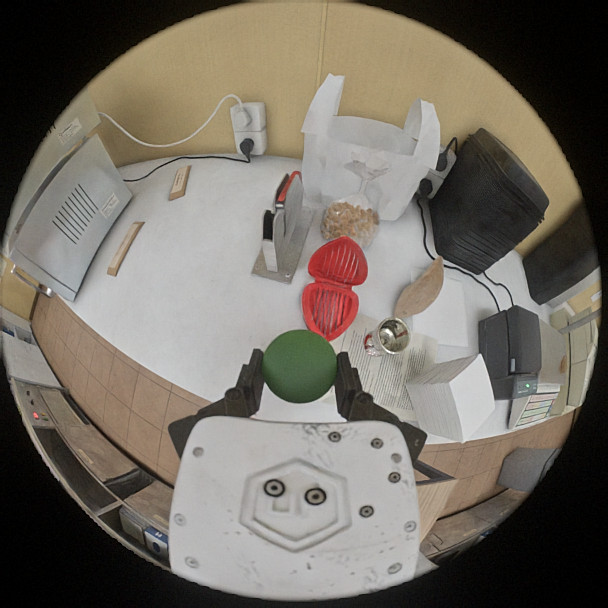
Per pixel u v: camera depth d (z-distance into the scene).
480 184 0.246
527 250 0.439
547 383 0.201
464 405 0.197
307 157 0.367
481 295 0.401
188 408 1.065
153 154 0.558
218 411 0.105
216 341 0.349
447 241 0.389
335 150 0.315
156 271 0.395
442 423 0.228
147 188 0.508
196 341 0.347
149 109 0.347
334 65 0.237
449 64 0.115
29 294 1.012
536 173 0.196
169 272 0.395
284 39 0.176
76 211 0.276
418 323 0.371
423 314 0.378
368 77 0.247
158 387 1.093
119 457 0.708
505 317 0.278
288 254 0.407
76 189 0.244
